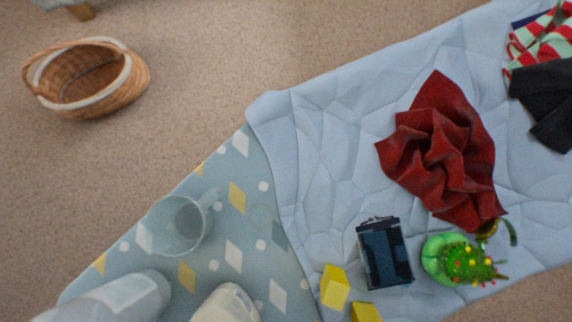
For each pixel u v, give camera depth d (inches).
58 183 55.59
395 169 20.71
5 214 55.12
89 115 52.53
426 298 19.80
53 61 51.15
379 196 20.66
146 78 55.53
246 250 20.42
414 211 20.56
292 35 57.94
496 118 21.12
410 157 20.57
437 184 19.88
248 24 58.19
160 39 58.01
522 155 20.84
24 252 54.48
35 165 55.91
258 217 20.61
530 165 20.71
